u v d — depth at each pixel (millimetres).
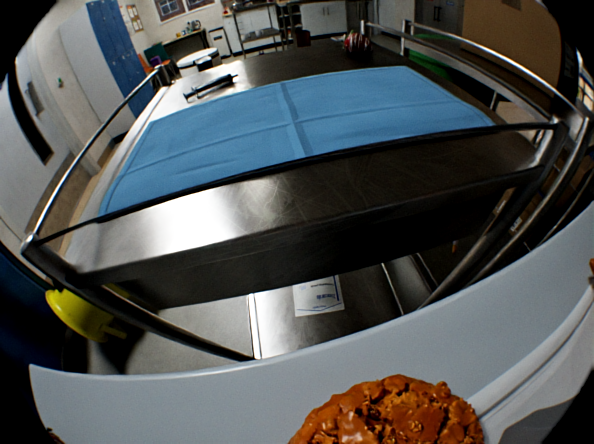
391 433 53
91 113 1929
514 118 1655
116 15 1661
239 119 228
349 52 333
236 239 136
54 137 1445
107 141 2222
